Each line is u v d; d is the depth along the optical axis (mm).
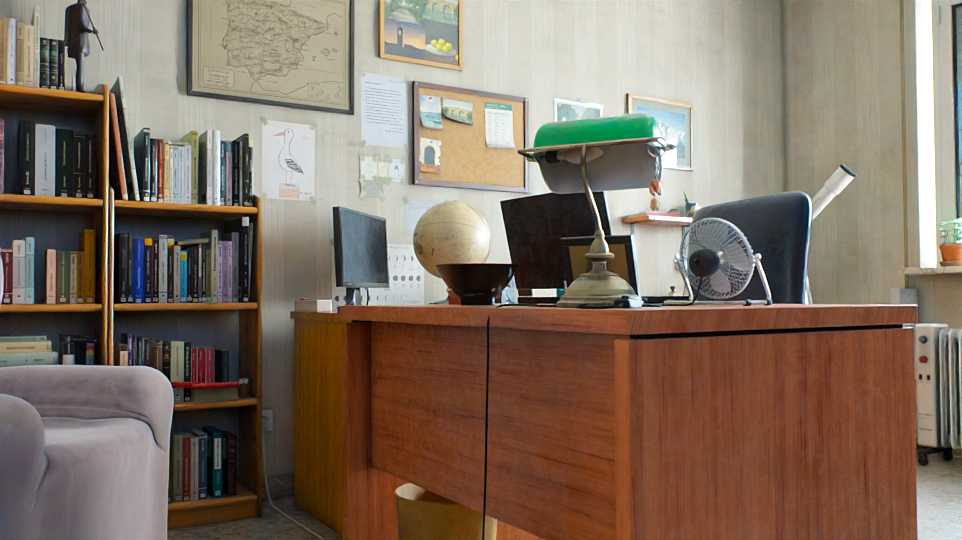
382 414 2050
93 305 2603
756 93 4690
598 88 4068
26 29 2565
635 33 4208
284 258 3201
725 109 4550
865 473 1471
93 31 2725
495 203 3728
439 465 1796
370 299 3388
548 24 3914
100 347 2640
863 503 1466
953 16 4039
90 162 2652
